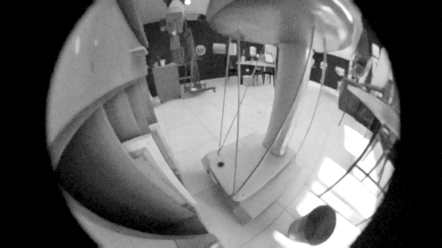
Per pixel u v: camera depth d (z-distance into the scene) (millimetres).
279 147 554
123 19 65
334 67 4154
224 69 4546
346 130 998
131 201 151
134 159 184
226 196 426
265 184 443
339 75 4034
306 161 729
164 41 2680
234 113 1542
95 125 73
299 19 105
